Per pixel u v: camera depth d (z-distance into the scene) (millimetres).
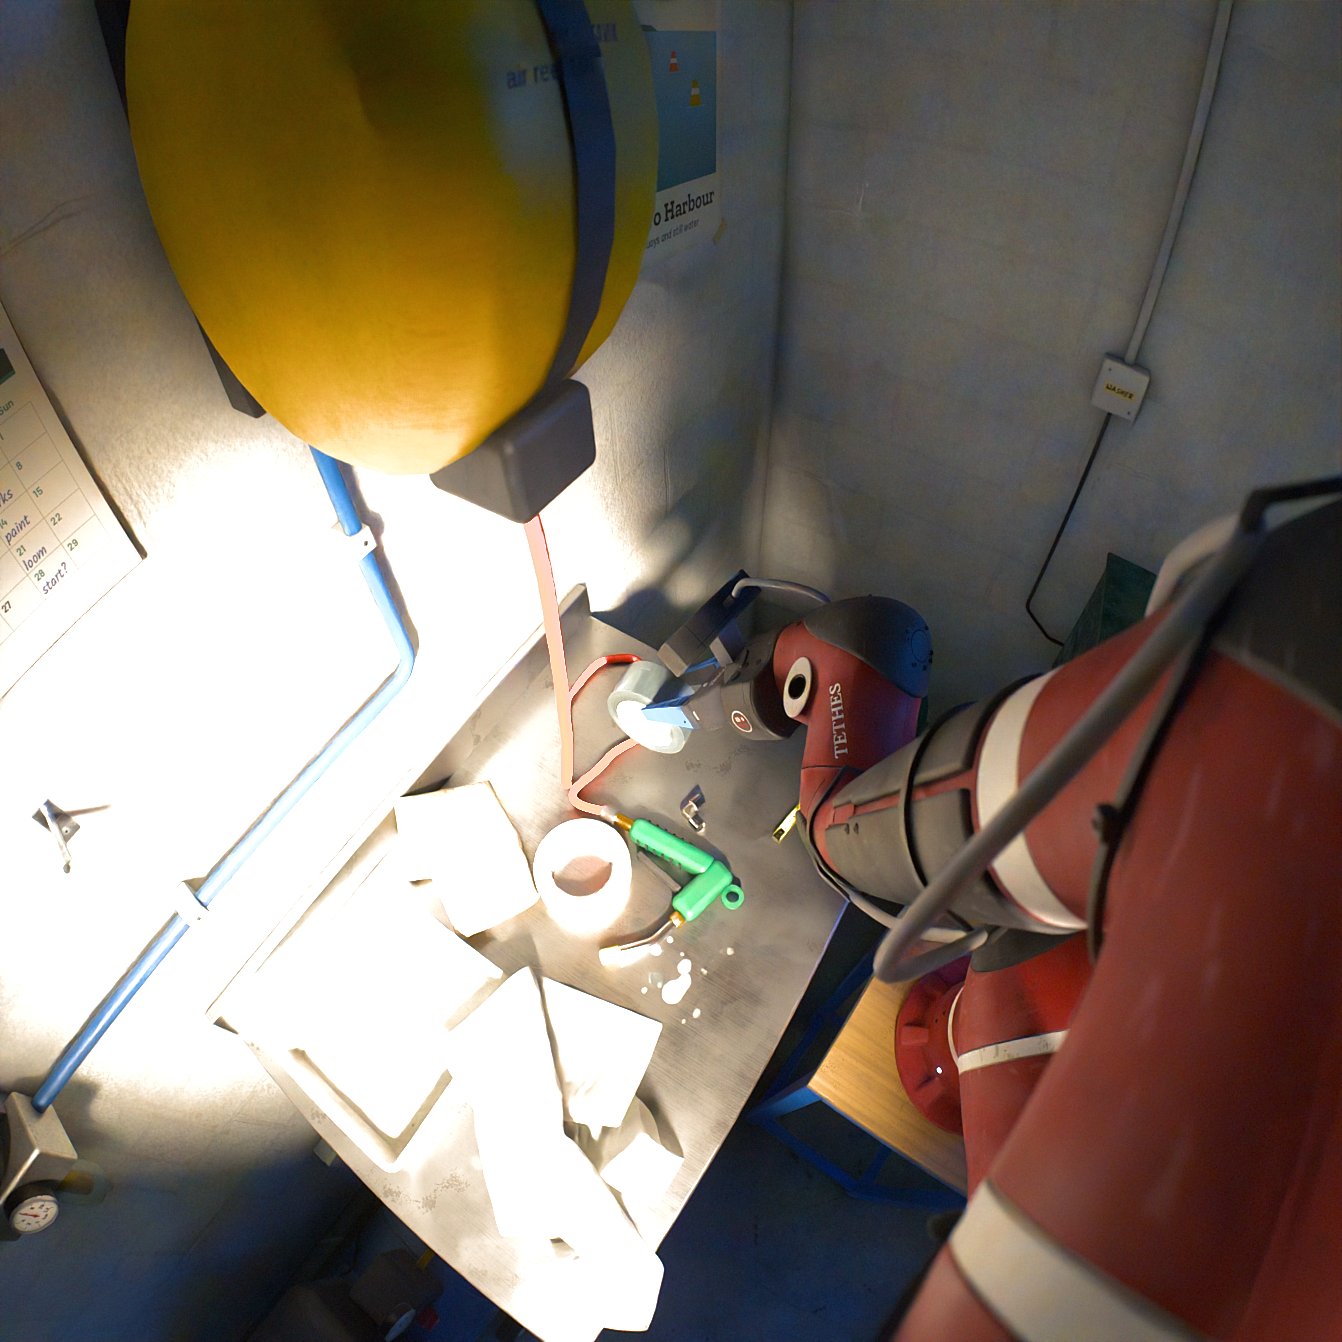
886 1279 1039
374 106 157
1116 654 148
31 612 339
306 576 573
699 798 824
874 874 310
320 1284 702
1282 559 86
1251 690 82
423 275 201
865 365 1244
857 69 859
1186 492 973
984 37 710
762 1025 661
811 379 1341
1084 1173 62
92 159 263
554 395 323
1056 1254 56
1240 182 608
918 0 723
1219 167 617
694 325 1009
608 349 843
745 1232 1141
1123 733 128
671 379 1016
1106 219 789
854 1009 688
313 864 714
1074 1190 61
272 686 580
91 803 432
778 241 1143
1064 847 155
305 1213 939
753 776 859
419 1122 597
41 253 264
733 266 1037
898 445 1319
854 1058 652
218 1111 668
